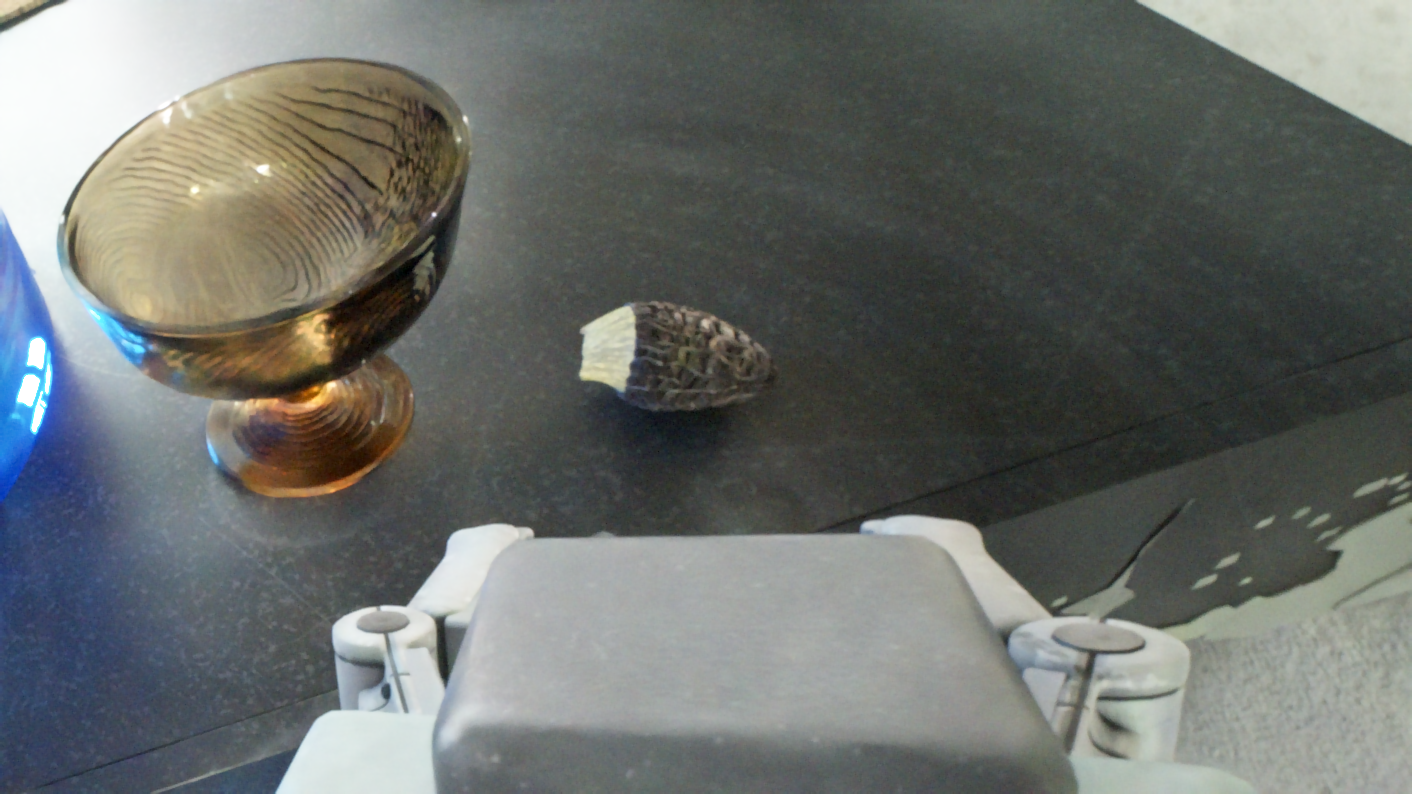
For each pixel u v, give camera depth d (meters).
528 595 0.084
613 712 0.067
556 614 0.080
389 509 0.350
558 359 0.359
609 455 0.332
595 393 0.347
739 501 0.309
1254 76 0.327
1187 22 0.344
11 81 0.593
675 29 0.428
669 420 0.332
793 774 0.061
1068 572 0.306
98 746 0.339
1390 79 0.297
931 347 0.315
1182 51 0.341
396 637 0.161
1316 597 0.339
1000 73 0.361
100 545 0.384
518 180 0.412
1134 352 0.293
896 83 0.374
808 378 0.323
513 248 0.394
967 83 0.363
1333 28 0.306
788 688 0.066
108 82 0.557
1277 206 0.302
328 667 0.326
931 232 0.336
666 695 0.067
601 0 0.454
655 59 0.423
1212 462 0.275
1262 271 0.293
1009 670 0.064
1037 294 0.312
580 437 0.339
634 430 0.334
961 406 0.302
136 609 0.363
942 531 0.158
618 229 0.381
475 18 0.478
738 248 0.358
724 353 0.313
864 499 0.297
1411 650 0.390
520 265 0.388
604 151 0.405
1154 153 0.324
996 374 0.303
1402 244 0.284
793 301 0.340
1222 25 0.334
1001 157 0.342
